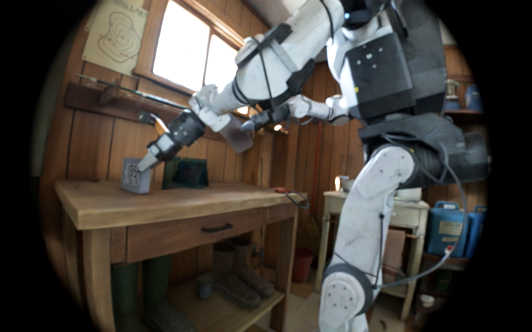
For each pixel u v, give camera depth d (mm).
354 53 483
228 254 1009
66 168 650
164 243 480
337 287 484
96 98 699
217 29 1249
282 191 947
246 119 1420
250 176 1396
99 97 707
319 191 2004
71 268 586
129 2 754
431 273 1387
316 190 2023
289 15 1470
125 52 780
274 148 1760
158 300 713
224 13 1214
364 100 484
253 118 785
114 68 753
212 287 1030
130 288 618
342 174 1888
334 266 532
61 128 627
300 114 834
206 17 1138
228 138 825
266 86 381
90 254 353
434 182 423
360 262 500
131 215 387
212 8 1116
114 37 734
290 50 341
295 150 2139
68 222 589
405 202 1267
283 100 401
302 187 2113
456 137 375
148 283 704
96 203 379
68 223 589
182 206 484
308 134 2121
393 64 431
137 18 797
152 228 454
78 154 682
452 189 1369
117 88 611
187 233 534
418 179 432
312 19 343
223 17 1191
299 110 818
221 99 459
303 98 859
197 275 1176
